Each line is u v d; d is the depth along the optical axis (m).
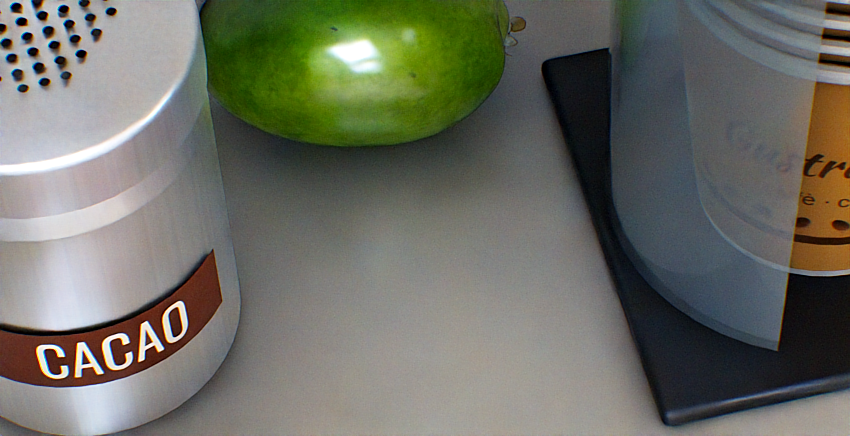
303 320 0.527
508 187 0.547
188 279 0.483
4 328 0.477
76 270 0.460
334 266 0.535
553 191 0.546
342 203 0.546
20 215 0.444
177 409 0.514
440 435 0.507
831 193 0.492
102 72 0.443
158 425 0.511
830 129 0.472
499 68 0.537
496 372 0.516
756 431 0.505
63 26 0.450
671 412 0.503
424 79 0.524
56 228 0.450
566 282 0.530
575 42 0.573
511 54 0.572
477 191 0.547
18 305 0.469
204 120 0.468
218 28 0.532
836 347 0.511
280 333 0.525
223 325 0.509
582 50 0.572
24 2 0.454
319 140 0.536
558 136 0.556
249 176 0.552
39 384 0.489
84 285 0.465
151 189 0.456
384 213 0.544
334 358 0.520
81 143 0.436
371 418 0.510
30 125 0.437
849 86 0.459
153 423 0.512
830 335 0.513
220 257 0.496
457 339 0.522
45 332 0.475
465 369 0.517
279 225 0.543
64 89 0.441
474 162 0.552
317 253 0.538
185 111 0.451
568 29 0.576
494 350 0.520
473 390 0.514
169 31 0.451
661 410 0.504
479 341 0.521
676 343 0.513
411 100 0.525
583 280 0.530
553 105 0.558
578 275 0.531
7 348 0.481
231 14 0.531
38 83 0.442
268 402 0.514
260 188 0.550
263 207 0.546
